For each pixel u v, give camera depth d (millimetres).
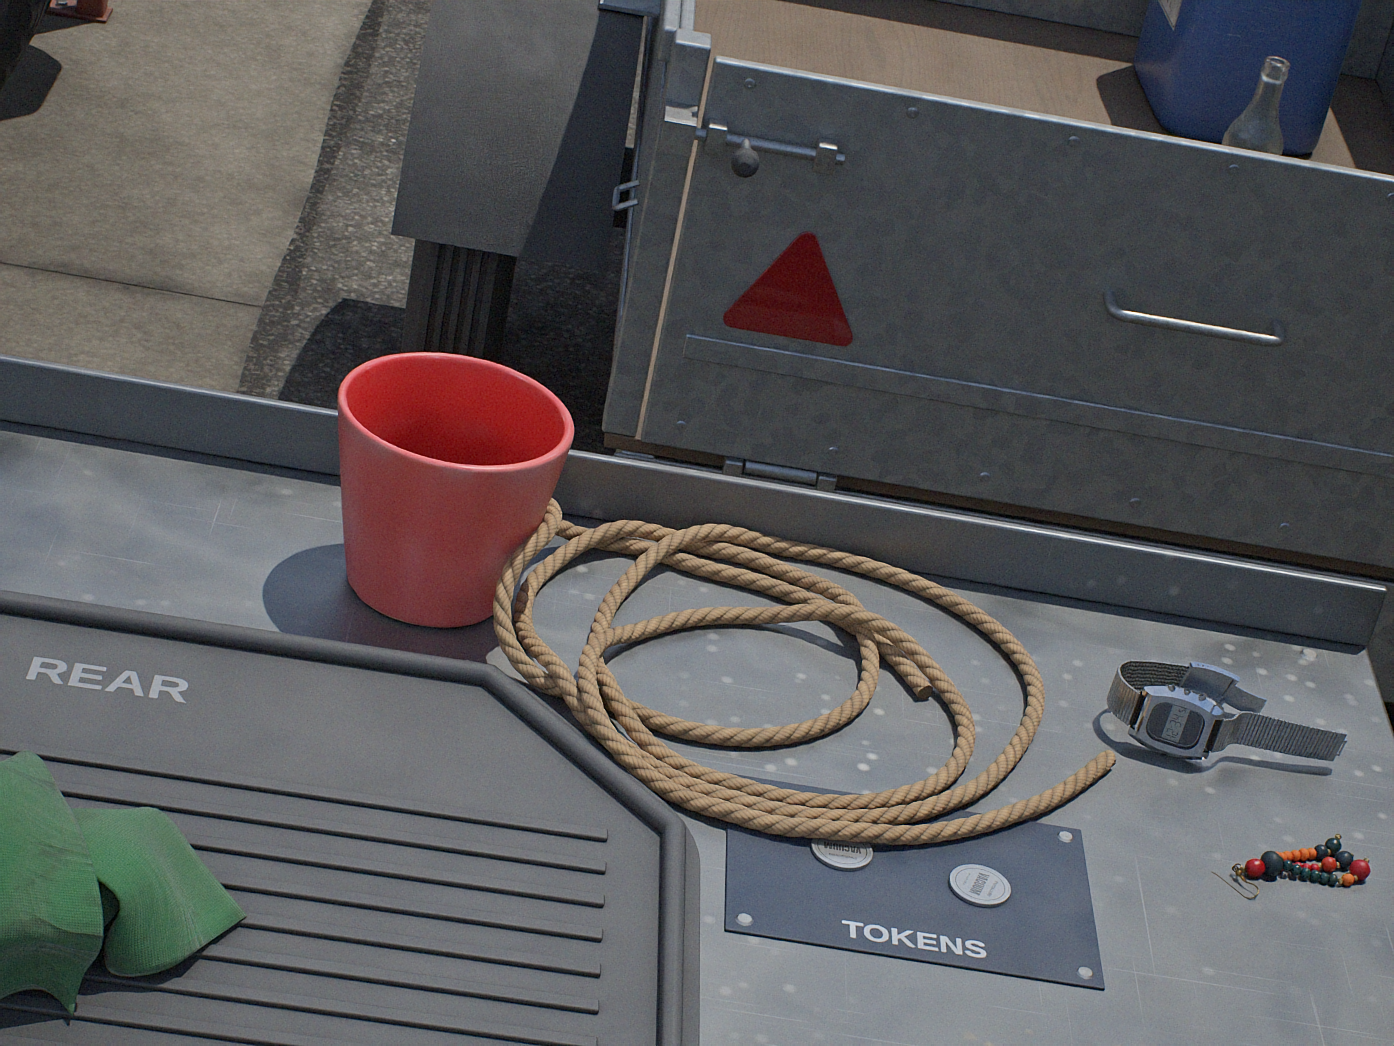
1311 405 2432
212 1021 1096
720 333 2410
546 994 1139
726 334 2410
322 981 1126
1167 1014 1210
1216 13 3203
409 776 1248
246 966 1126
